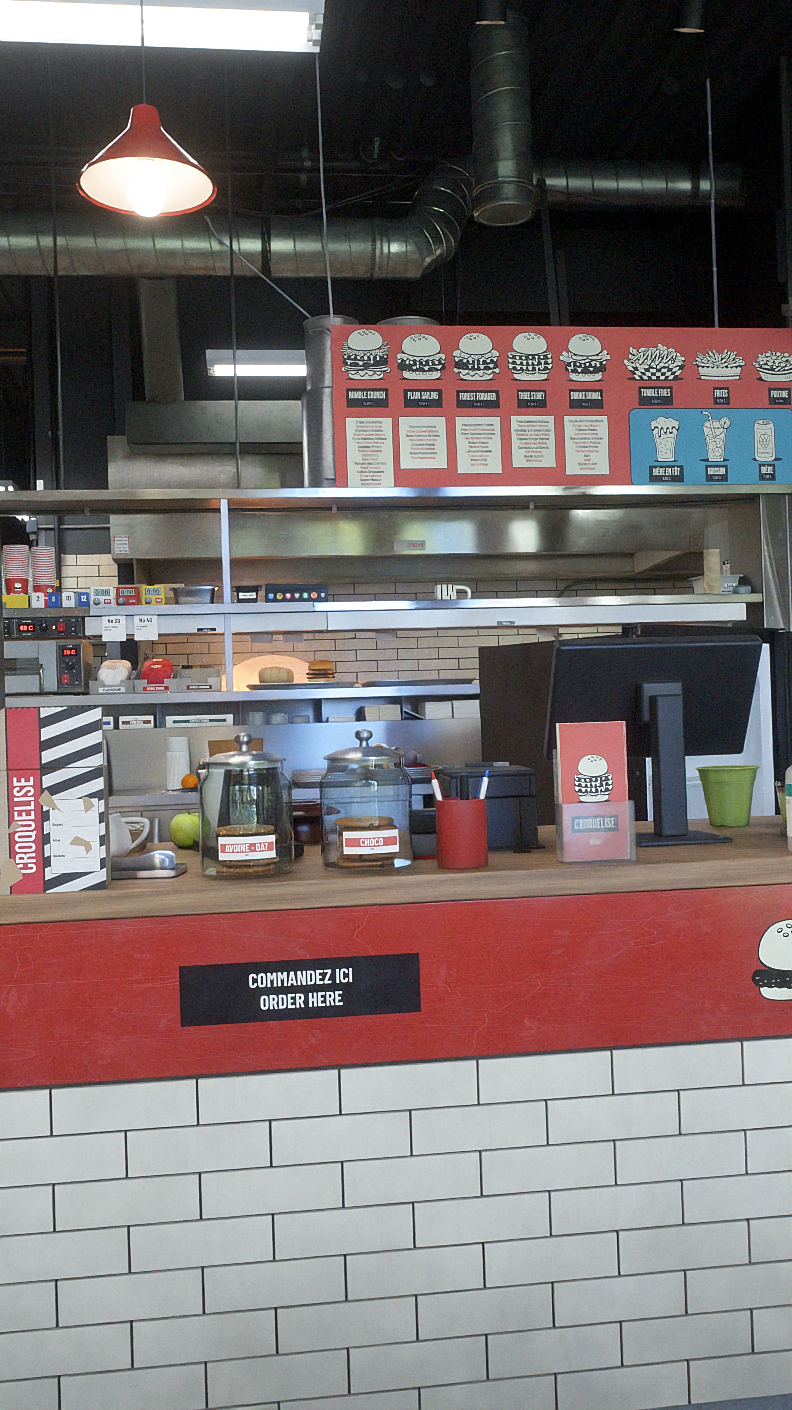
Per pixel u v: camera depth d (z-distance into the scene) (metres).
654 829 2.104
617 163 5.650
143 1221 1.707
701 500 4.736
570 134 5.972
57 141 5.875
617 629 7.435
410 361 4.462
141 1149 1.708
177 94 5.434
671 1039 1.803
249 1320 1.723
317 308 7.229
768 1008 1.823
